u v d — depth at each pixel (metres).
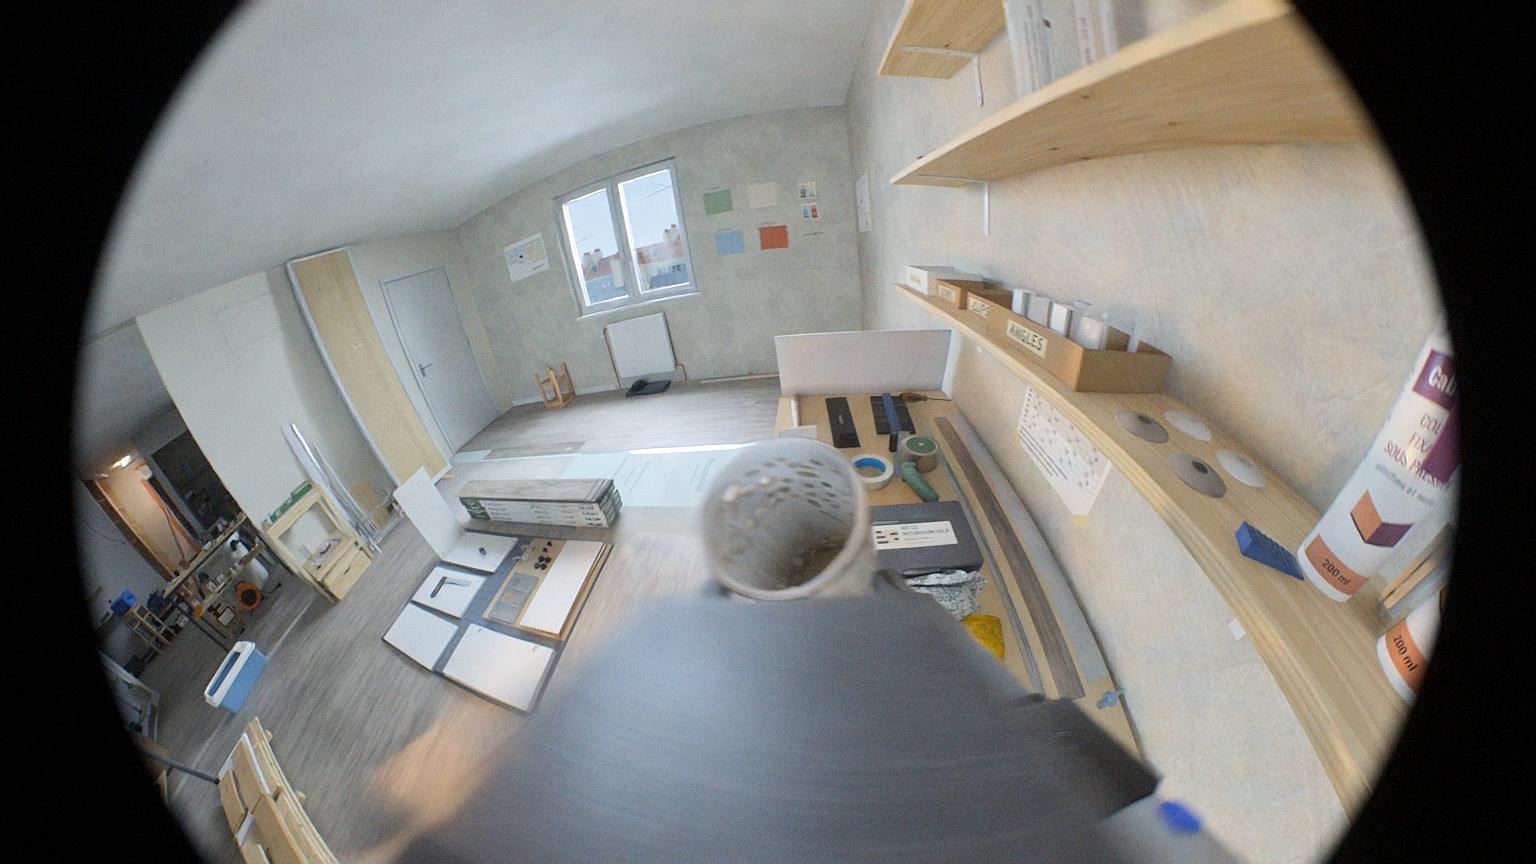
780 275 2.986
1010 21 0.176
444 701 0.950
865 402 1.122
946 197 0.847
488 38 0.544
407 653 1.101
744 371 3.564
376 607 1.346
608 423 3.043
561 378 3.597
